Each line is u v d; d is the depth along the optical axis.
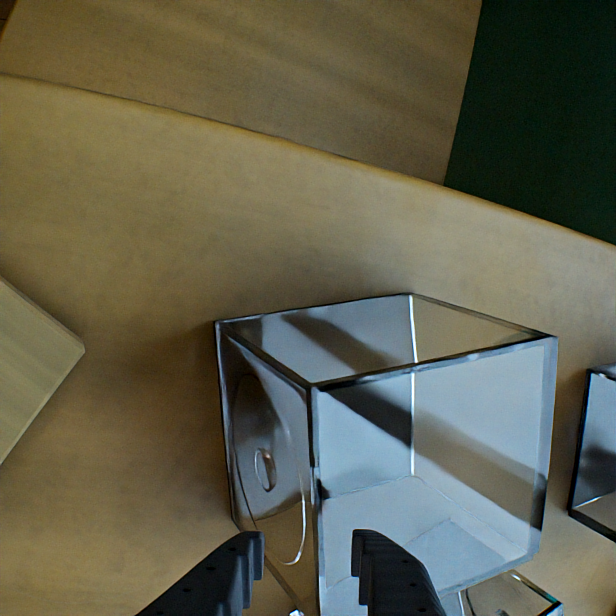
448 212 0.257
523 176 0.813
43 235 0.198
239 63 0.498
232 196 0.221
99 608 0.227
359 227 0.242
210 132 0.214
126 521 0.226
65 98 0.193
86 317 0.208
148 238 0.212
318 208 0.234
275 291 0.233
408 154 0.573
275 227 0.229
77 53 0.447
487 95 0.896
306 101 0.526
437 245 0.258
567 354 0.299
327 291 0.242
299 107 0.525
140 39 0.464
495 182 0.860
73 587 0.222
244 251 0.226
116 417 0.218
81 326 0.208
